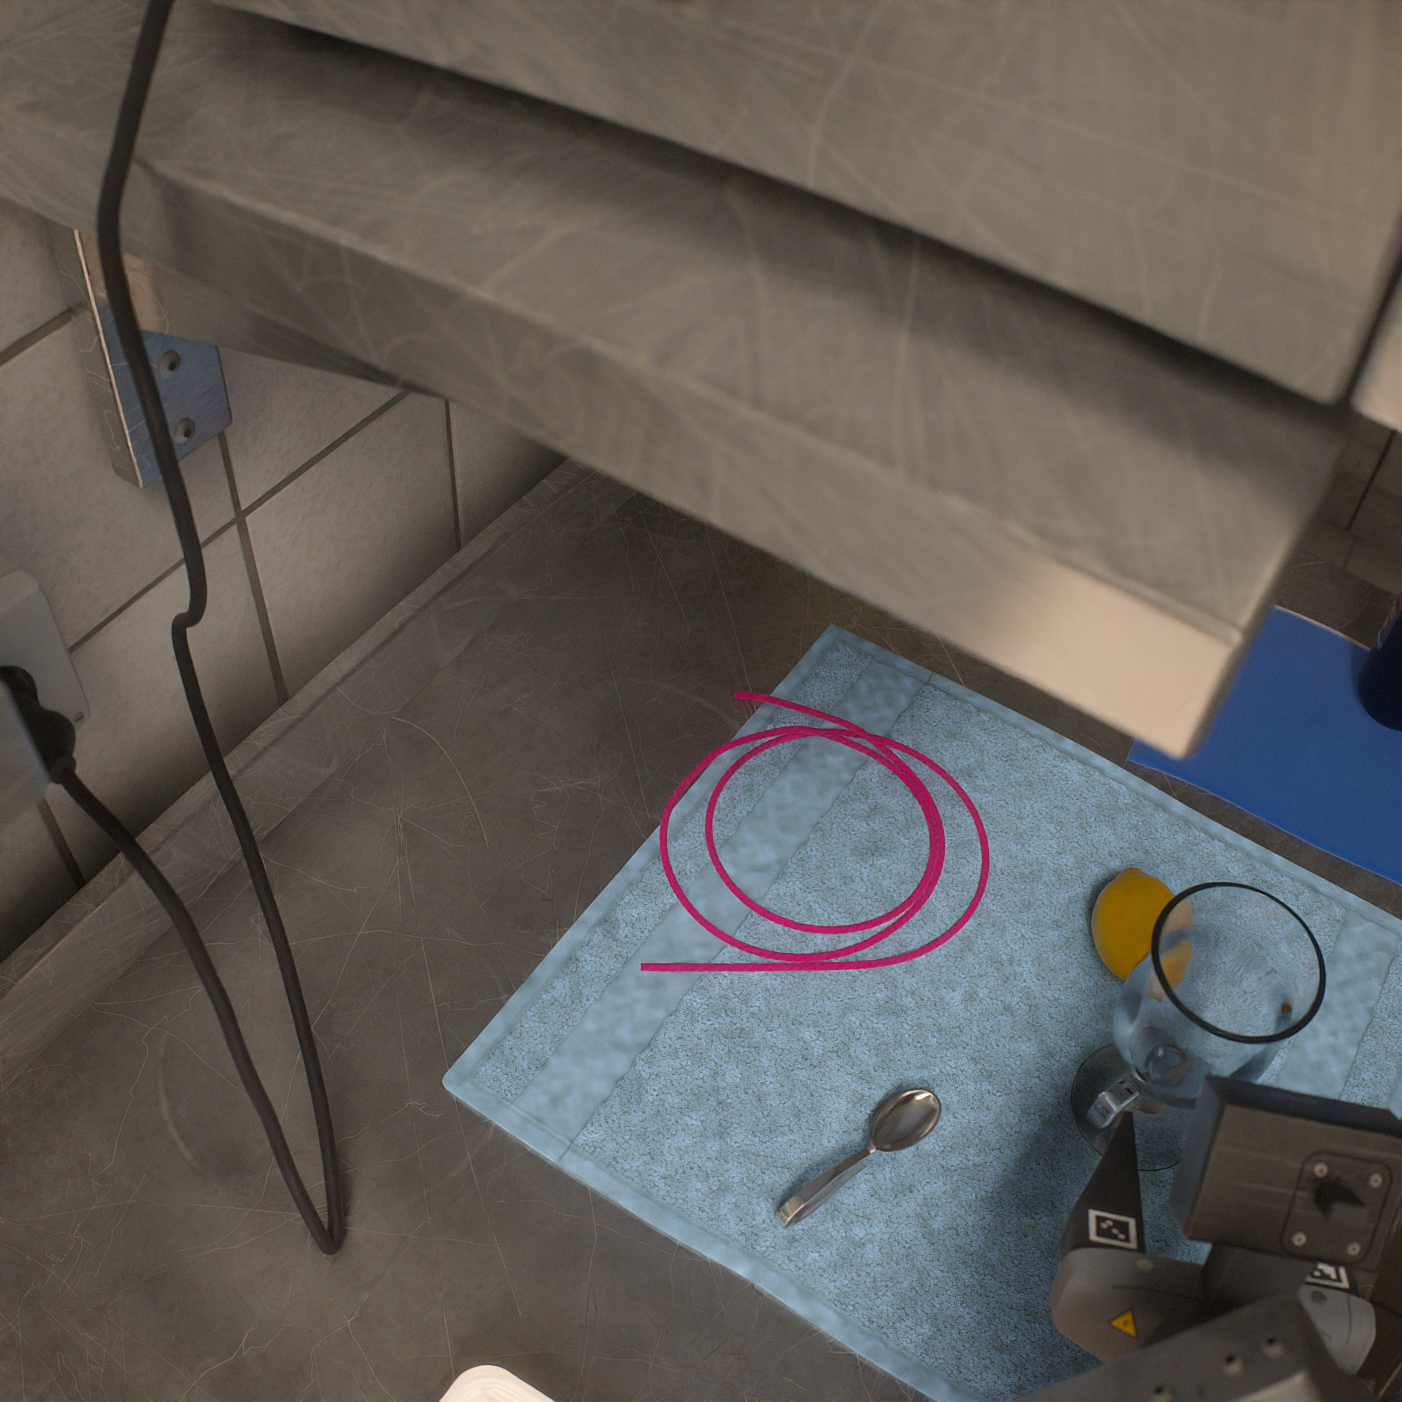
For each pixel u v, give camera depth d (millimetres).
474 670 835
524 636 855
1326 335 280
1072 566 278
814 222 354
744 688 836
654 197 359
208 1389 555
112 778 670
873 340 320
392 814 764
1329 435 309
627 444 330
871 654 854
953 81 293
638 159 372
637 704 824
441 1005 690
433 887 735
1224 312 291
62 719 504
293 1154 632
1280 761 816
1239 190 271
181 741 706
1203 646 270
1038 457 295
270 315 381
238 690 730
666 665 845
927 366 315
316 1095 611
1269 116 257
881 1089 667
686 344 315
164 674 671
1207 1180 399
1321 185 259
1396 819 791
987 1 276
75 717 555
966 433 299
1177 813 785
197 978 690
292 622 745
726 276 335
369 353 365
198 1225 605
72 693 549
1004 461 294
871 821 772
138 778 688
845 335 321
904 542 300
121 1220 603
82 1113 636
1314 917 742
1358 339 277
